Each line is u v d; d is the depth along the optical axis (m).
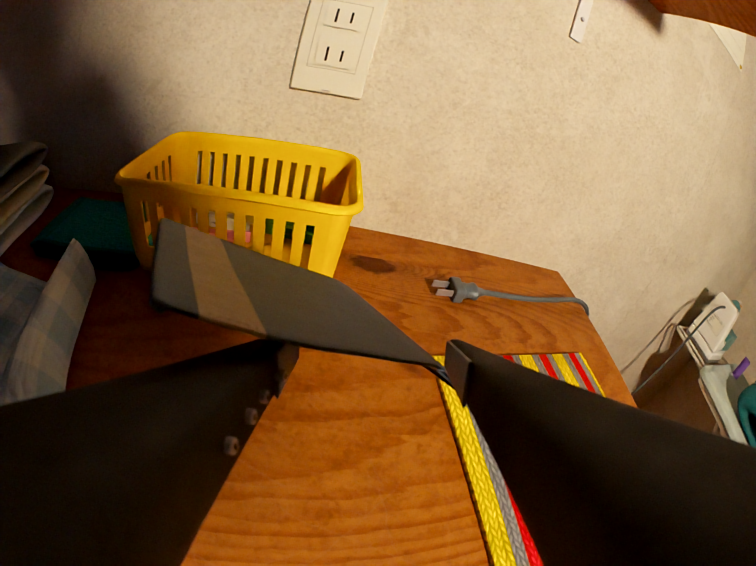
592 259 0.435
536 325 0.325
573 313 0.364
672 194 0.361
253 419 0.060
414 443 0.196
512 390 0.060
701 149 0.306
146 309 0.216
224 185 0.342
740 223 0.391
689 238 0.415
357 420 0.200
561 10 0.225
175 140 0.268
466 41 0.260
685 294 0.508
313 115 0.304
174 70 0.252
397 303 0.298
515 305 0.343
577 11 0.220
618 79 0.267
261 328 0.071
